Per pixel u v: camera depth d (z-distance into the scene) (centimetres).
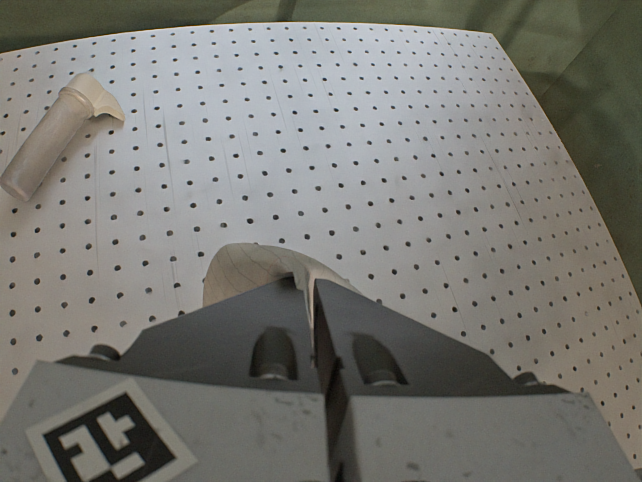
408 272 40.2
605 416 37.8
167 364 6.0
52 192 35.8
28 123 38.3
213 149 41.6
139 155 39.5
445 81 54.3
